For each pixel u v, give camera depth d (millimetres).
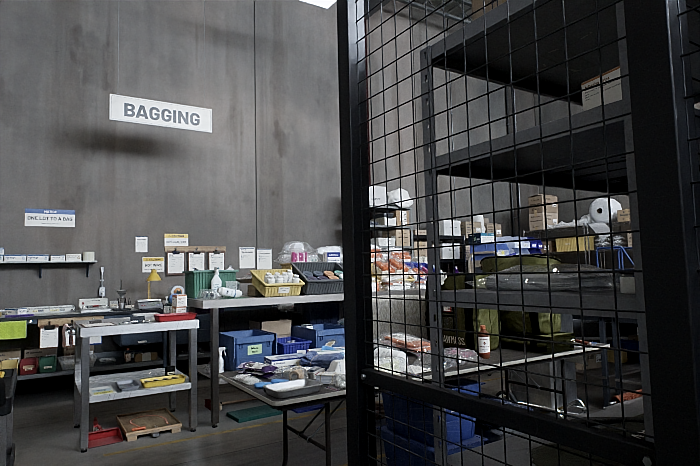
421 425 2760
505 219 9996
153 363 5569
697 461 542
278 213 7362
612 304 715
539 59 1138
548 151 1009
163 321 4012
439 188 9111
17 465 3402
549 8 914
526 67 1181
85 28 6170
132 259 6249
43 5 5946
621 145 974
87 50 6163
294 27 7755
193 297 4568
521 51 1093
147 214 6386
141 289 6278
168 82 6658
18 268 5609
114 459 3470
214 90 6989
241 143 7140
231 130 7076
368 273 1154
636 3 607
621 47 708
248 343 4367
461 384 2816
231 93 7119
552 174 1260
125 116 5392
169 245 6497
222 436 3908
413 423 2810
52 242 5804
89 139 6097
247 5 7359
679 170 564
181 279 6548
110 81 6276
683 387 555
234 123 7108
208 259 6714
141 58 6498
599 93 838
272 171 7364
